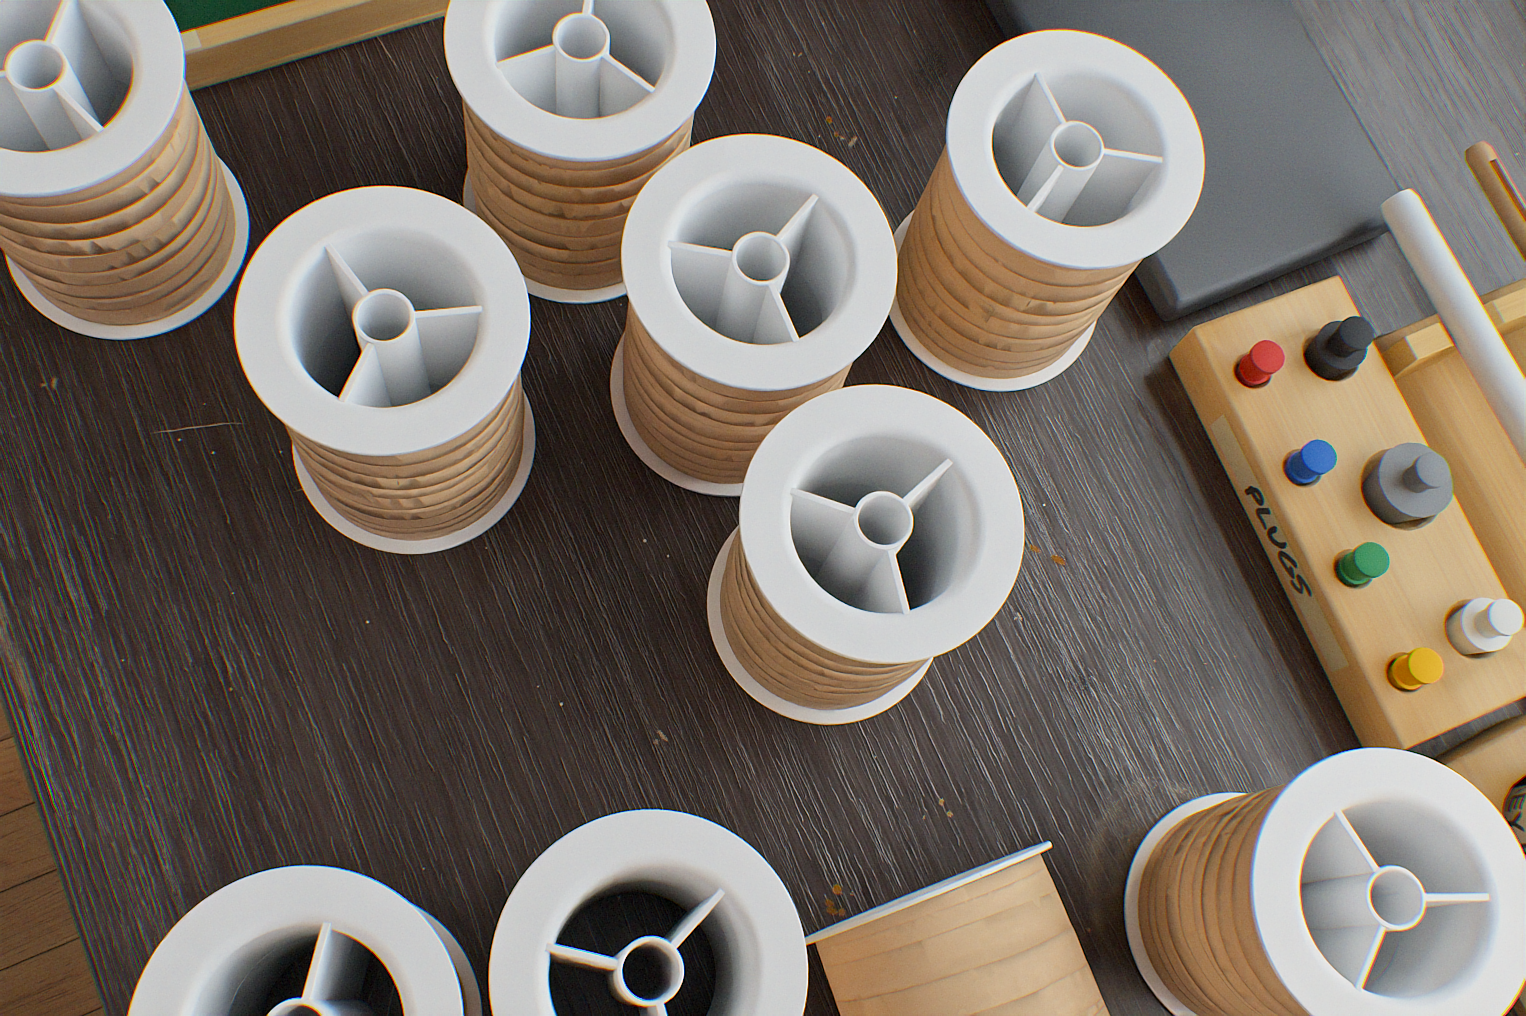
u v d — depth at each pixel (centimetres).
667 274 43.5
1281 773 51.7
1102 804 50.7
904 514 42.6
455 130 54.7
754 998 38.5
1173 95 47.0
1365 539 51.8
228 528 49.9
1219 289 54.4
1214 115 56.2
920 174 56.3
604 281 52.9
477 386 42.0
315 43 54.2
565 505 51.4
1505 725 51.5
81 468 49.9
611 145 44.4
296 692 48.8
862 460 45.1
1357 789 41.6
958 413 43.4
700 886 40.3
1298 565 52.0
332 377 48.6
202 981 37.2
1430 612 51.3
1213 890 43.8
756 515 41.9
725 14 57.2
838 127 56.5
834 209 44.7
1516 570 53.9
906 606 41.7
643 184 47.5
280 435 51.0
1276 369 51.7
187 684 48.4
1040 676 51.7
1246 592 53.3
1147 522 53.6
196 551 49.6
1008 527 42.6
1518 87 60.4
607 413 52.5
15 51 43.0
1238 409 52.5
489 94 44.4
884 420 43.0
